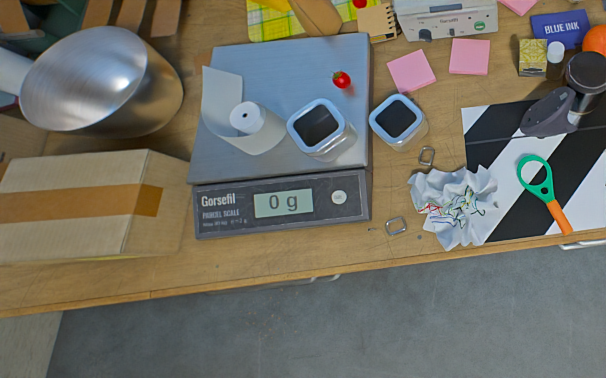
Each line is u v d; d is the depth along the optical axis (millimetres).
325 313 1348
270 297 1370
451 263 1402
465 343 1305
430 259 551
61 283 548
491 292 1363
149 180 522
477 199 562
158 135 631
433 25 643
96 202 499
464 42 675
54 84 585
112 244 480
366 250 557
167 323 1345
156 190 531
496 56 675
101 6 672
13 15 618
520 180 577
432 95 649
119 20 660
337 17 681
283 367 1289
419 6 597
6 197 503
